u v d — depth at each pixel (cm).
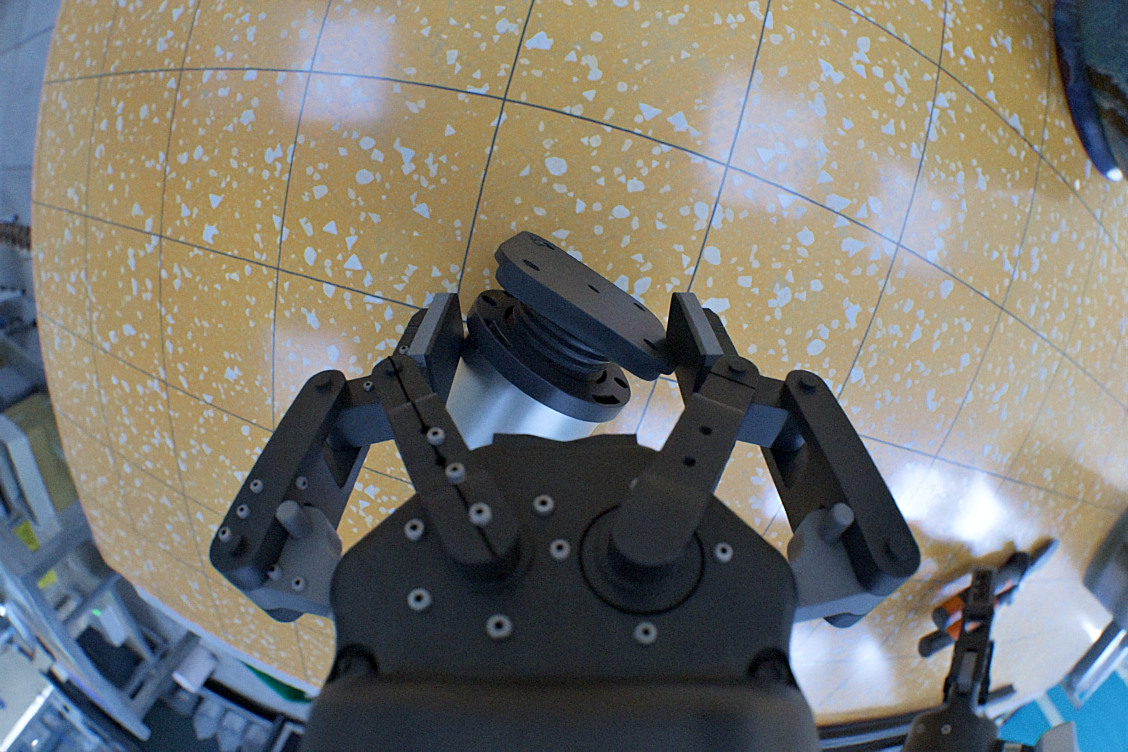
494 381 13.7
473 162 17.2
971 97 13.4
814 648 25.4
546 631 5.8
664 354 13.2
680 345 13.2
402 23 15.3
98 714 140.2
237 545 6.4
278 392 21.6
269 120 17.0
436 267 18.7
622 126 16.3
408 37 15.6
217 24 15.3
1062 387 17.3
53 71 15.6
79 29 14.7
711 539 6.9
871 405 19.1
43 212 19.3
